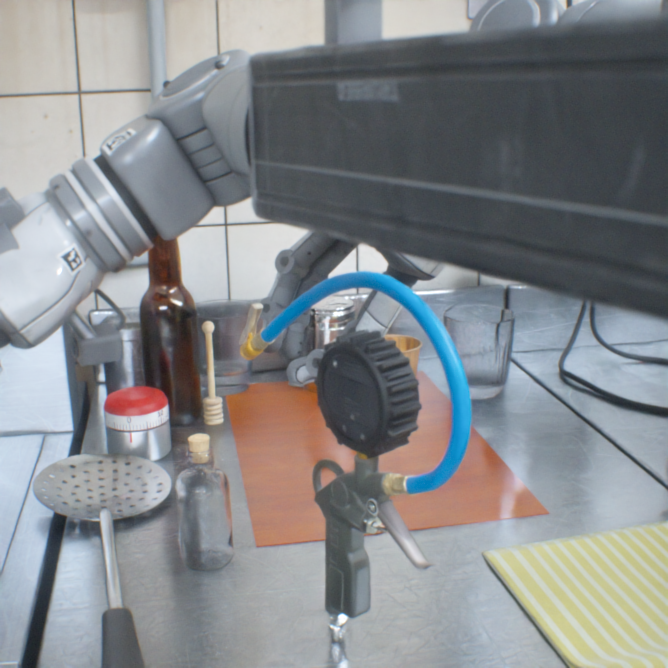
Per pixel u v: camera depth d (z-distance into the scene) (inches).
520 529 27.07
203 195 17.81
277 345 23.25
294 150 13.09
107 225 16.95
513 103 8.92
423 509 28.45
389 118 10.85
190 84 17.06
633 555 24.97
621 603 22.71
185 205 17.51
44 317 16.48
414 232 10.80
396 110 10.70
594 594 23.17
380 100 10.96
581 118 8.15
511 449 32.99
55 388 34.68
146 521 27.99
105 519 27.16
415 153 10.51
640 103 7.53
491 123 9.26
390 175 11.03
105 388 40.35
